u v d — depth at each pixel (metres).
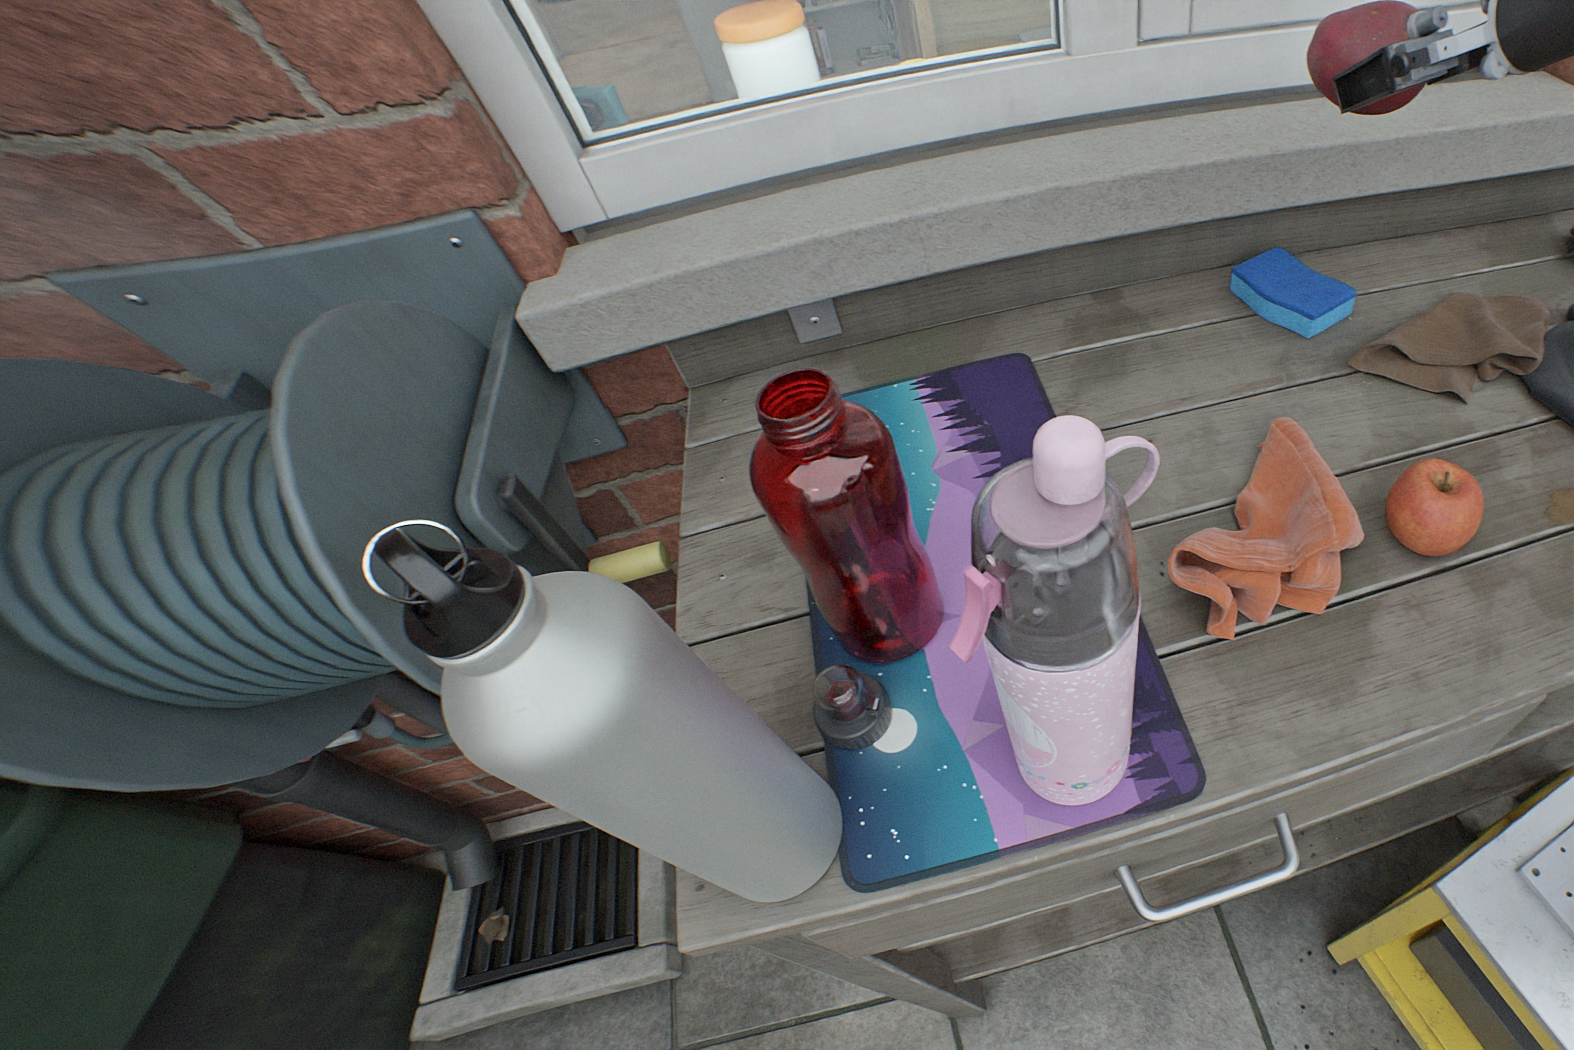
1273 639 0.464
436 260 0.515
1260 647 0.462
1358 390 0.599
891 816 0.409
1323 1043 1.008
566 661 0.219
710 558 0.534
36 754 0.373
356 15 0.414
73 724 0.386
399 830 0.995
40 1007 0.743
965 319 0.688
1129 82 0.624
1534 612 0.461
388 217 0.495
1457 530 0.457
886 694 0.439
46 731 0.377
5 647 0.373
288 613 0.397
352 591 0.358
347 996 1.006
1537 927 0.676
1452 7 0.645
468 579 0.212
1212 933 1.119
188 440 0.405
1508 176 0.710
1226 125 0.640
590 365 0.637
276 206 0.473
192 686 0.415
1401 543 0.491
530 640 0.214
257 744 0.464
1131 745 0.426
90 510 0.380
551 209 0.568
